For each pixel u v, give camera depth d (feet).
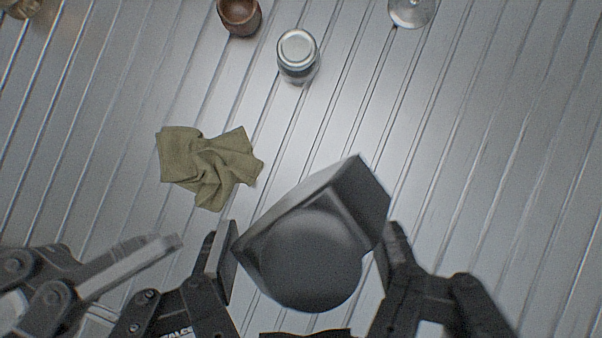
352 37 1.842
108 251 0.434
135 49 1.933
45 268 0.426
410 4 1.758
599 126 1.751
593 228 1.747
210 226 1.852
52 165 1.916
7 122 1.941
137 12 1.918
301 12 1.866
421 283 0.400
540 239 1.749
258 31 1.873
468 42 1.804
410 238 1.826
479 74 1.799
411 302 0.377
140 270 0.446
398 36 1.827
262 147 1.850
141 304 0.395
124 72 1.917
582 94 1.761
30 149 1.927
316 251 0.297
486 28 1.801
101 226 1.887
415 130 1.805
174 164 1.810
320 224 0.296
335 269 0.298
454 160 1.788
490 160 1.777
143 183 1.922
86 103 1.958
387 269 0.445
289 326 1.808
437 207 1.784
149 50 1.906
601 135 1.749
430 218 1.785
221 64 1.920
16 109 1.940
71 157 1.911
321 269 0.298
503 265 1.759
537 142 1.766
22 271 0.408
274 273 0.299
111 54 1.918
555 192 1.752
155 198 1.875
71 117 1.919
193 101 1.881
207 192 1.796
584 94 1.761
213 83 1.912
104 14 1.929
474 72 1.801
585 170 1.747
